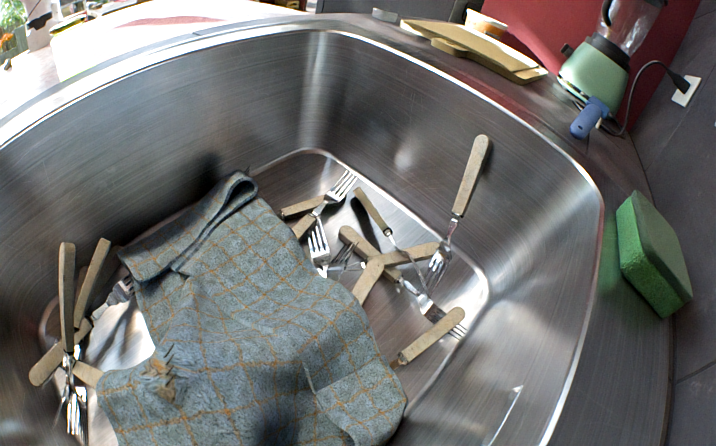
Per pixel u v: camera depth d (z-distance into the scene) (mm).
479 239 361
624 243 157
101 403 131
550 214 271
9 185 147
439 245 329
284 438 205
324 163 448
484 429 130
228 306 256
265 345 205
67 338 173
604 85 412
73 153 193
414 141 354
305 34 308
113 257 279
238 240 307
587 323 120
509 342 198
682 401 89
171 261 292
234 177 329
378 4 903
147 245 298
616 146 355
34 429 126
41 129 151
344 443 237
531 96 336
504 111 258
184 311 209
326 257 345
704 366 85
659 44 317
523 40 612
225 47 249
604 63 386
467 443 132
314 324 243
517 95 314
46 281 228
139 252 285
